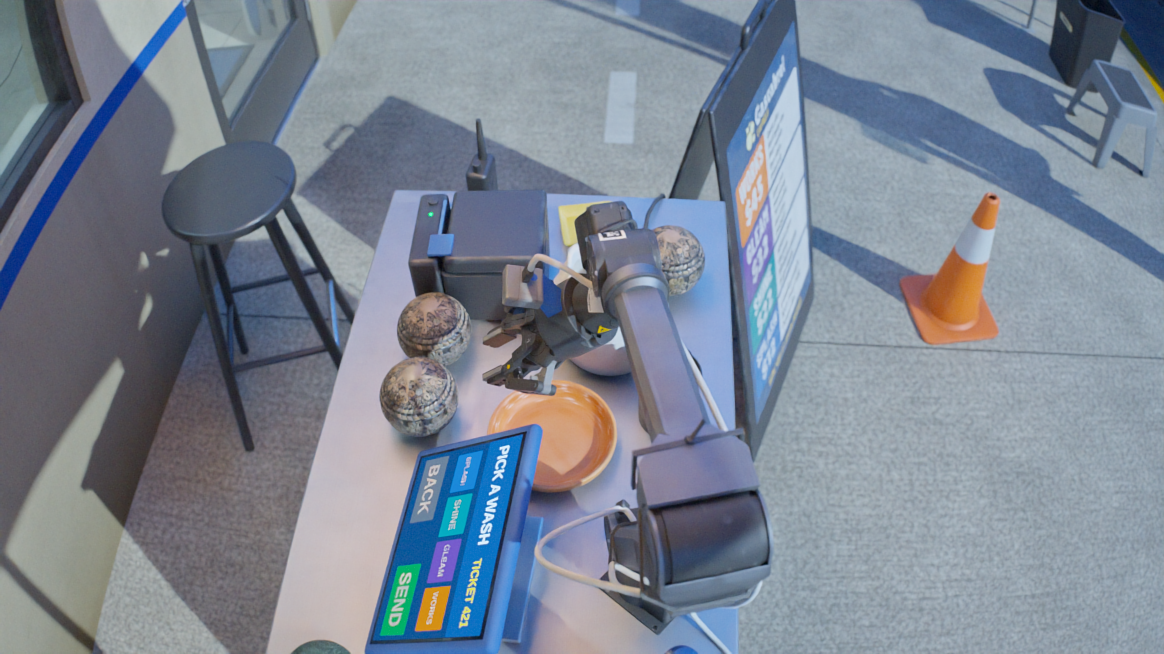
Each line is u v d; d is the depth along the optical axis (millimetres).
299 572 987
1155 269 2661
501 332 971
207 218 1780
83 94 1830
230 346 2179
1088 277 2634
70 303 1845
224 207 1802
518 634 932
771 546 585
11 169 1626
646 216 1344
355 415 1134
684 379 664
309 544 1012
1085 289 2598
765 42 1741
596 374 1171
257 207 1794
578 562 997
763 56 1741
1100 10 3249
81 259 1884
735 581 596
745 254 1826
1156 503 2059
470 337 1160
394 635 880
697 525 583
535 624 948
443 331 1118
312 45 3426
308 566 993
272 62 3044
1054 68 3484
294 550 1006
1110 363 2397
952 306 2441
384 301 1261
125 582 1995
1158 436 2208
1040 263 2675
